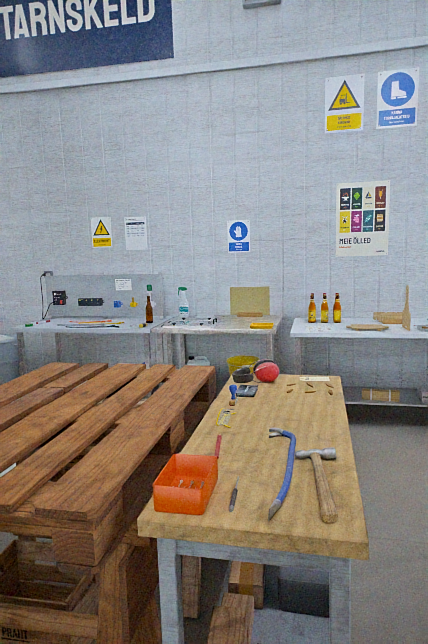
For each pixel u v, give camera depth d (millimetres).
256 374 1932
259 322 3859
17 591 1953
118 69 4202
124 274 4214
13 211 4635
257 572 1669
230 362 3967
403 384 4124
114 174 4363
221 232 4242
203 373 1993
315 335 3449
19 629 1632
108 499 1035
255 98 4001
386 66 3761
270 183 4085
